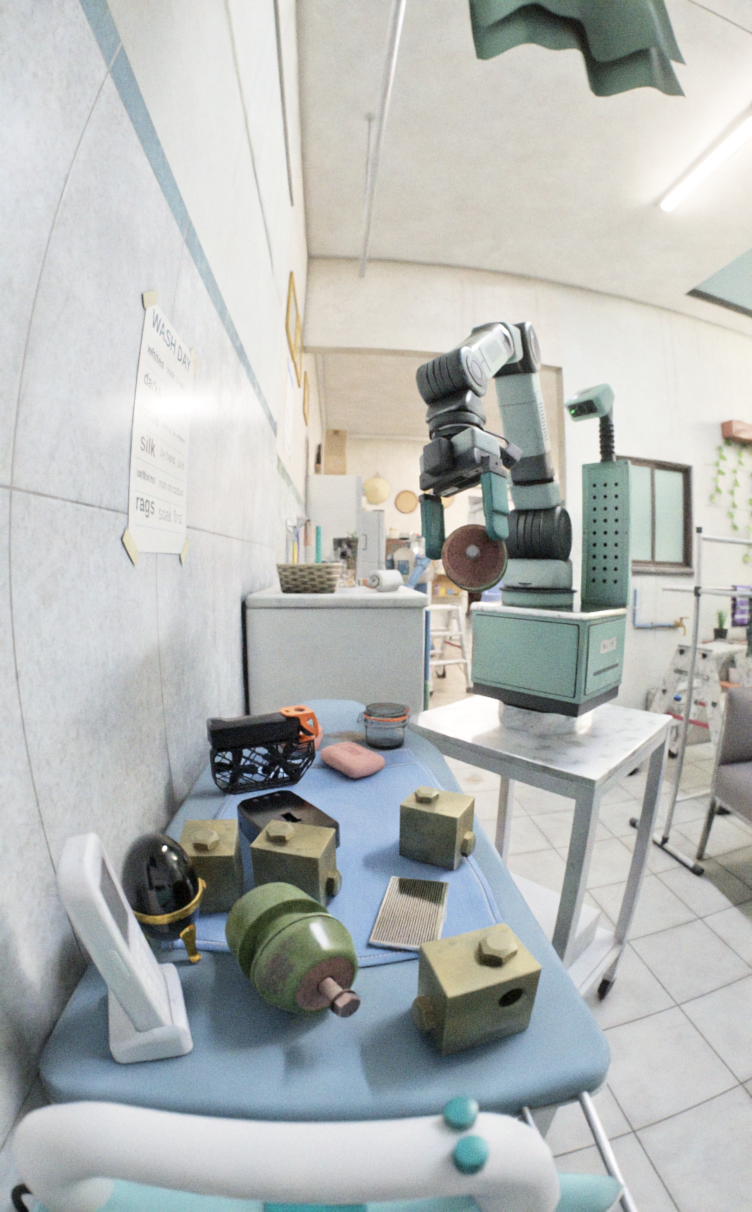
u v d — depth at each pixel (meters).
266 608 1.139
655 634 3.106
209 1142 0.093
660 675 3.141
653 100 1.183
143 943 0.252
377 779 0.675
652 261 2.371
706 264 2.265
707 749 2.743
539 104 1.335
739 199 1.624
